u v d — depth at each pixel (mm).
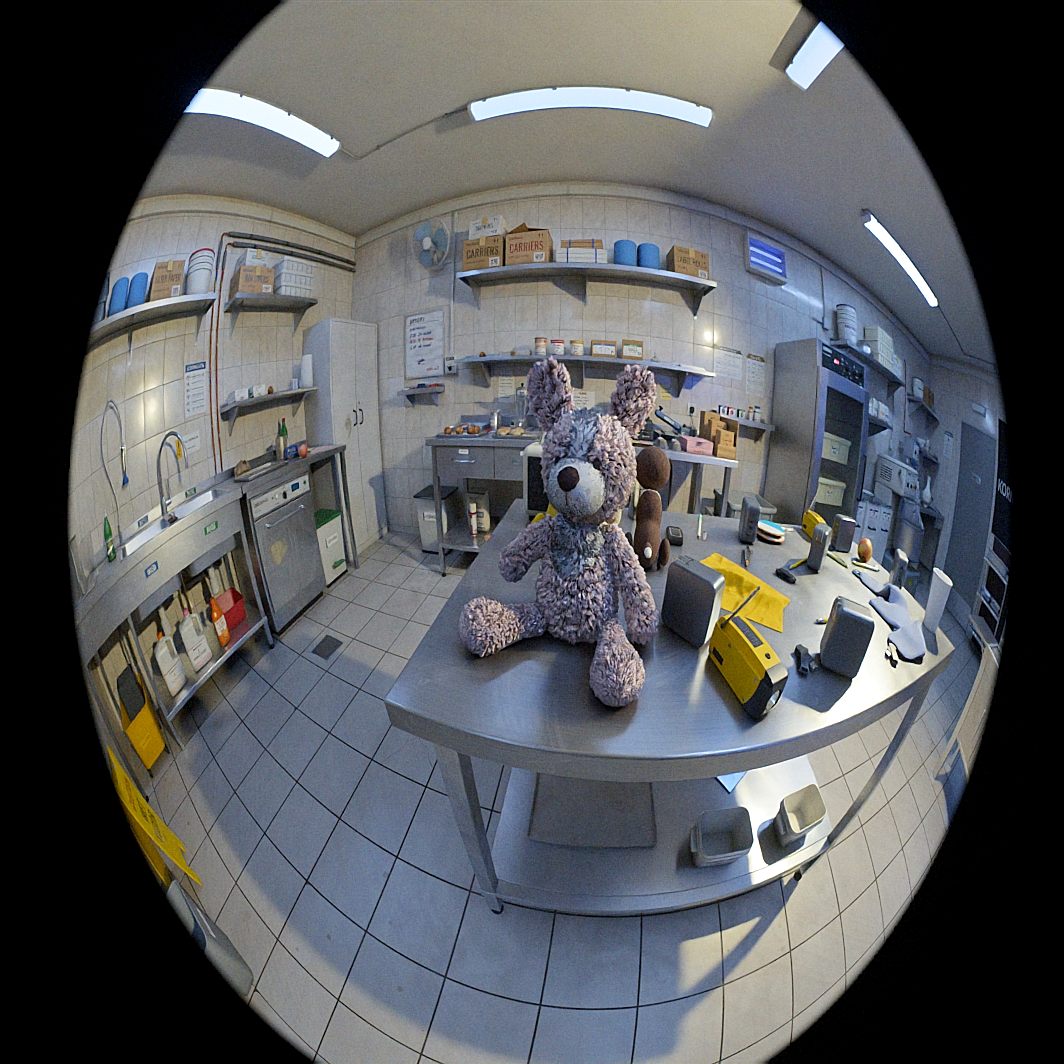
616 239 2111
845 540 605
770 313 1968
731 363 2189
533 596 516
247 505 1263
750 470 2386
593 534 395
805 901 349
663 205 1932
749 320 2045
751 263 1810
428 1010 284
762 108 620
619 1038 223
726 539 713
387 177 1627
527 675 366
